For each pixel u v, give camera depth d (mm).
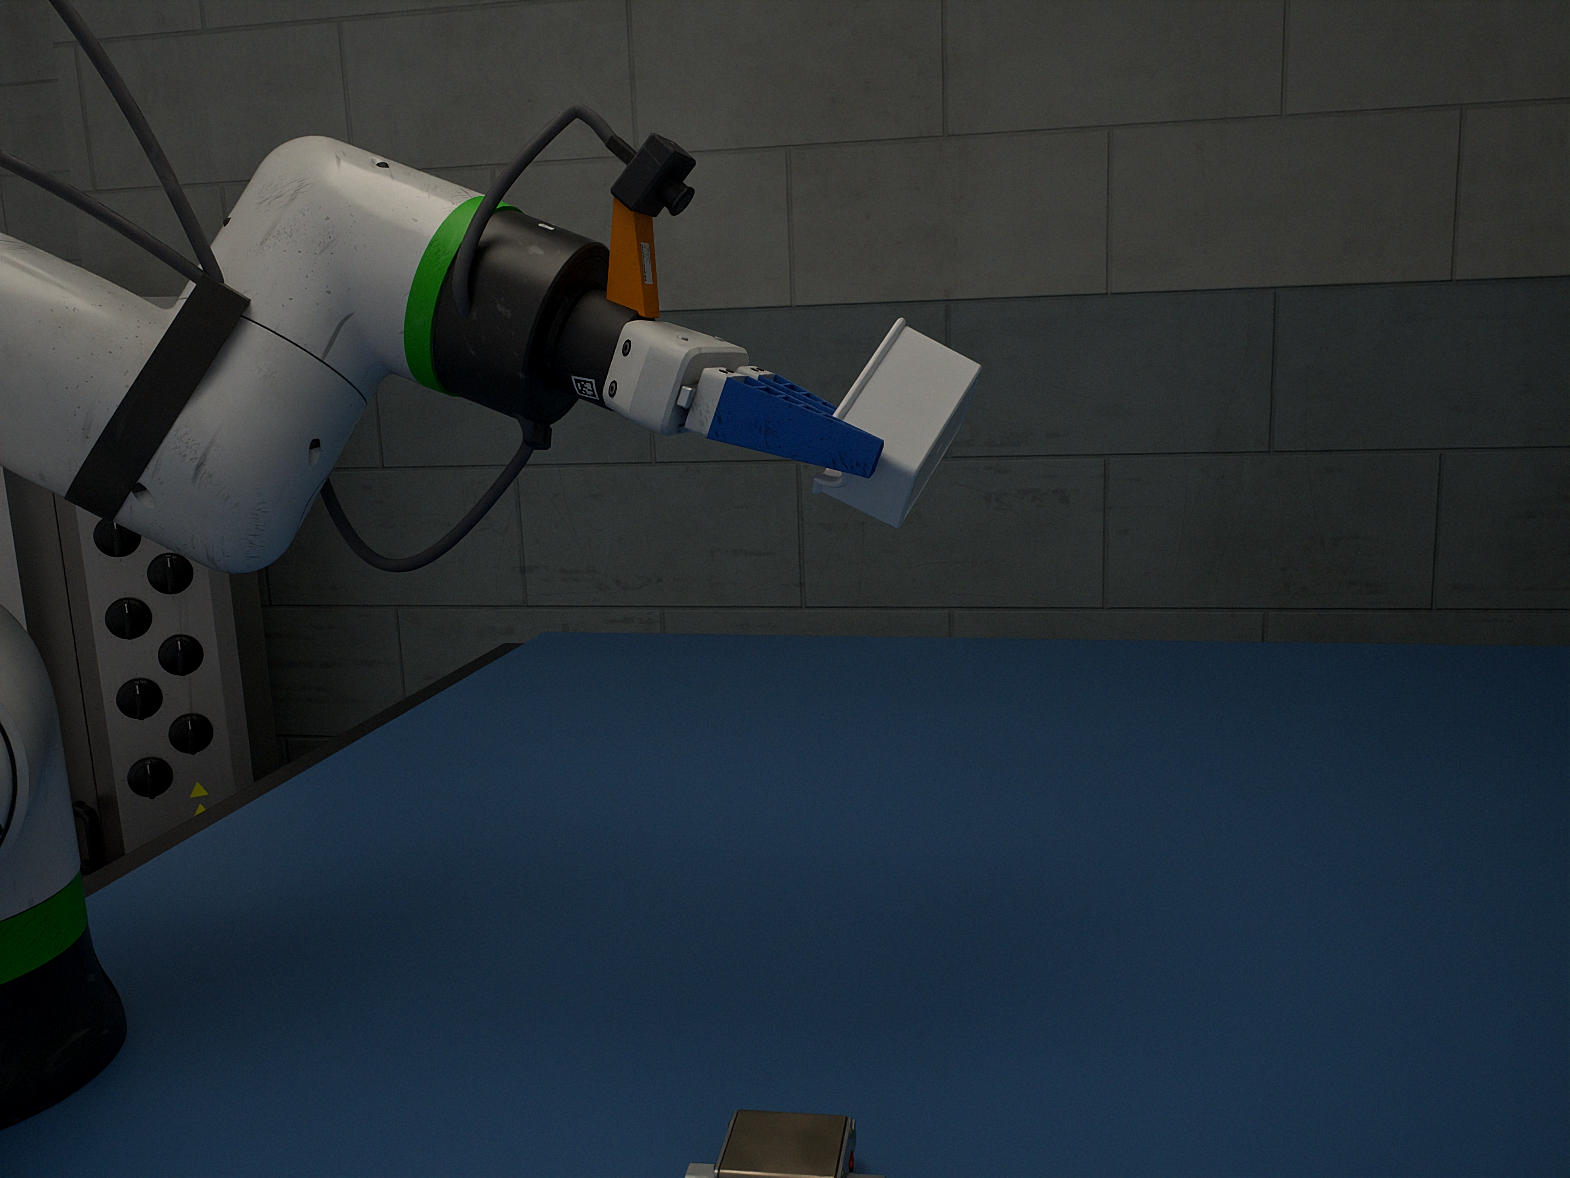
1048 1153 558
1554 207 1687
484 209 620
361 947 775
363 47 1929
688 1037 662
